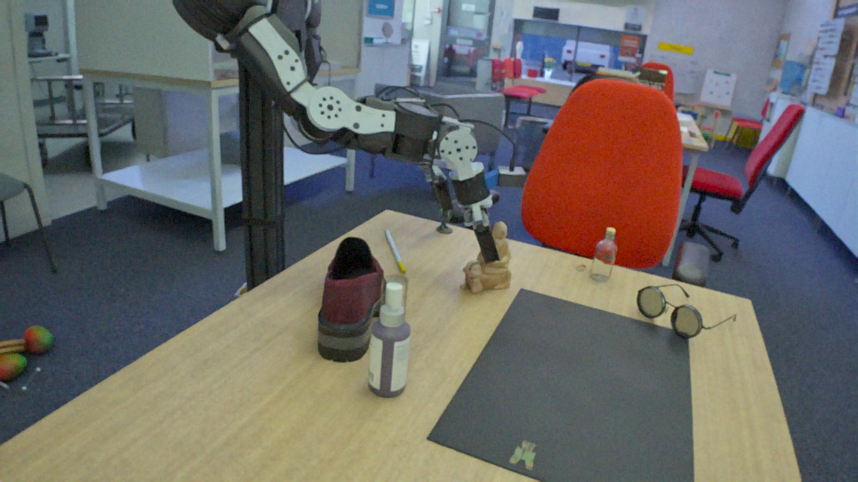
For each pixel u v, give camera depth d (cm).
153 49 227.9
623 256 143.2
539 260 102.8
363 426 56.7
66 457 46.9
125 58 238.1
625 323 82.1
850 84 379.7
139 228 276.3
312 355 67.9
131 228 275.3
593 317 83.1
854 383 193.3
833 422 169.7
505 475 51.8
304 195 349.3
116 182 275.4
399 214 119.8
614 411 61.9
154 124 359.7
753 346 78.6
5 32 218.7
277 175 91.9
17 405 143.9
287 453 51.9
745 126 658.9
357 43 324.6
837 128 369.5
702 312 88.1
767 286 279.0
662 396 65.1
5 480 42.7
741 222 388.7
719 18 773.5
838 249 354.5
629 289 94.3
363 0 310.6
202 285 226.1
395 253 98.0
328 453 52.6
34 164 252.4
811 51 550.9
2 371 148.4
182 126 345.9
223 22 65.2
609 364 71.2
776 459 55.1
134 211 298.3
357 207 336.3
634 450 55.8
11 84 229.8
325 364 66.4
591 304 87.7
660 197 133.3
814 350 216.8
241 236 278.6
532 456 54.0
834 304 264.2
